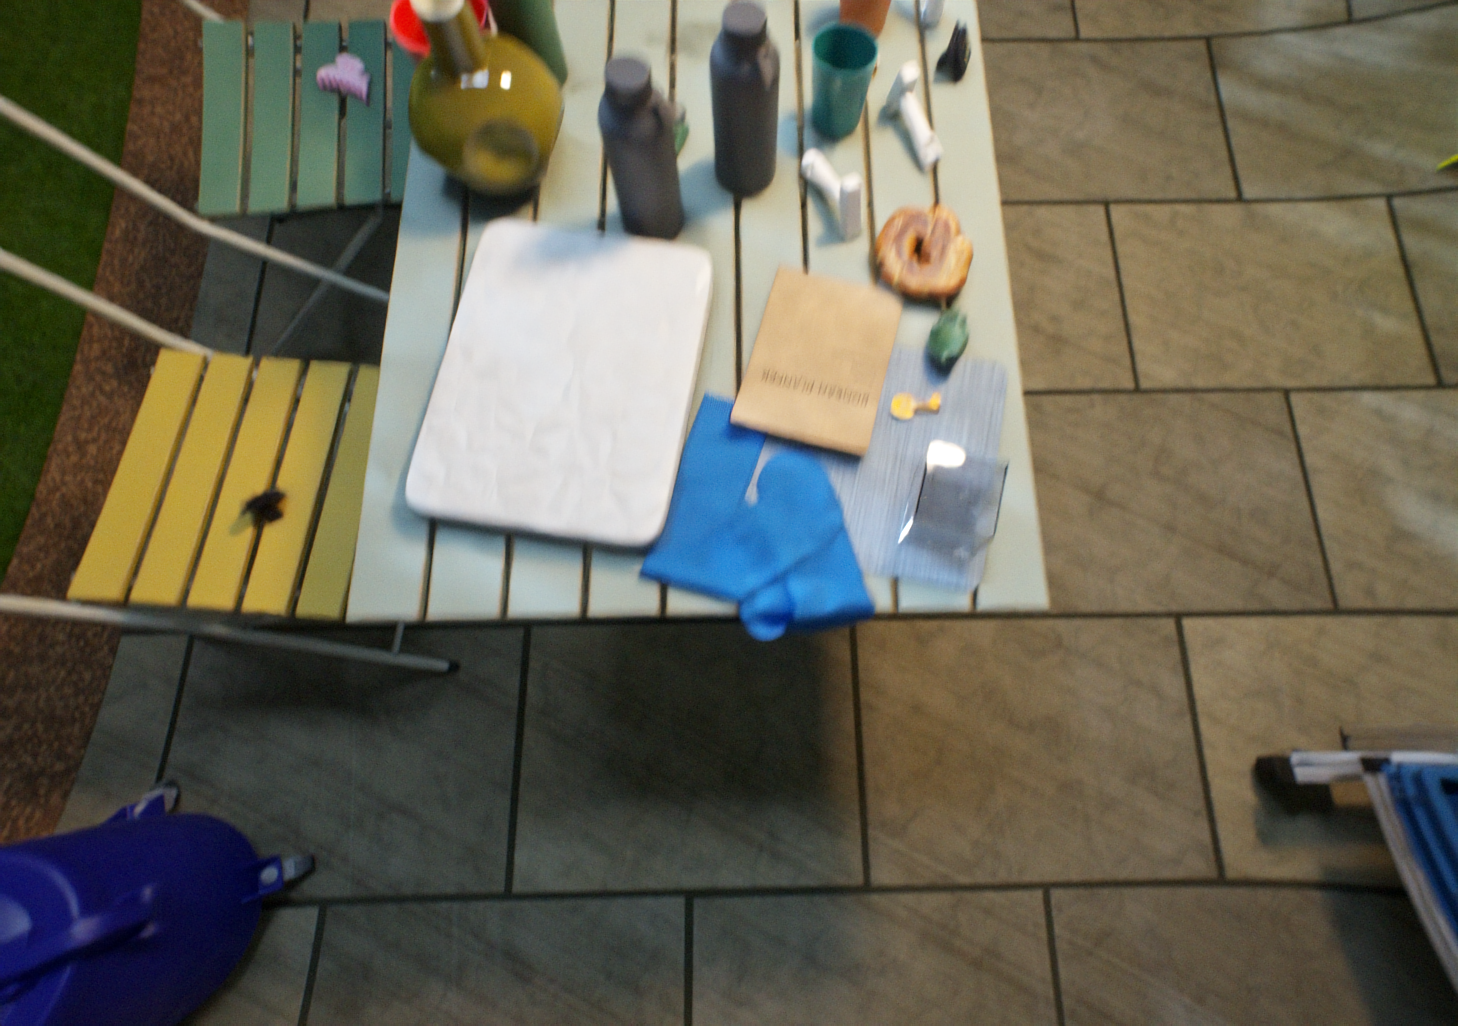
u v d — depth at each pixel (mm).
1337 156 1868
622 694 1488
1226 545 1588
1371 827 1440
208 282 1732
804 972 1358
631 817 1425
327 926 1368
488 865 1400
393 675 1493
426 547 829
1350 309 1750
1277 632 1540
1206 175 1852
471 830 1416
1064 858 1416
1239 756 1471
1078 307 1743
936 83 1015
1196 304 1749
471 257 930
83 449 1623
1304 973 1372
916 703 1490
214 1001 1340
